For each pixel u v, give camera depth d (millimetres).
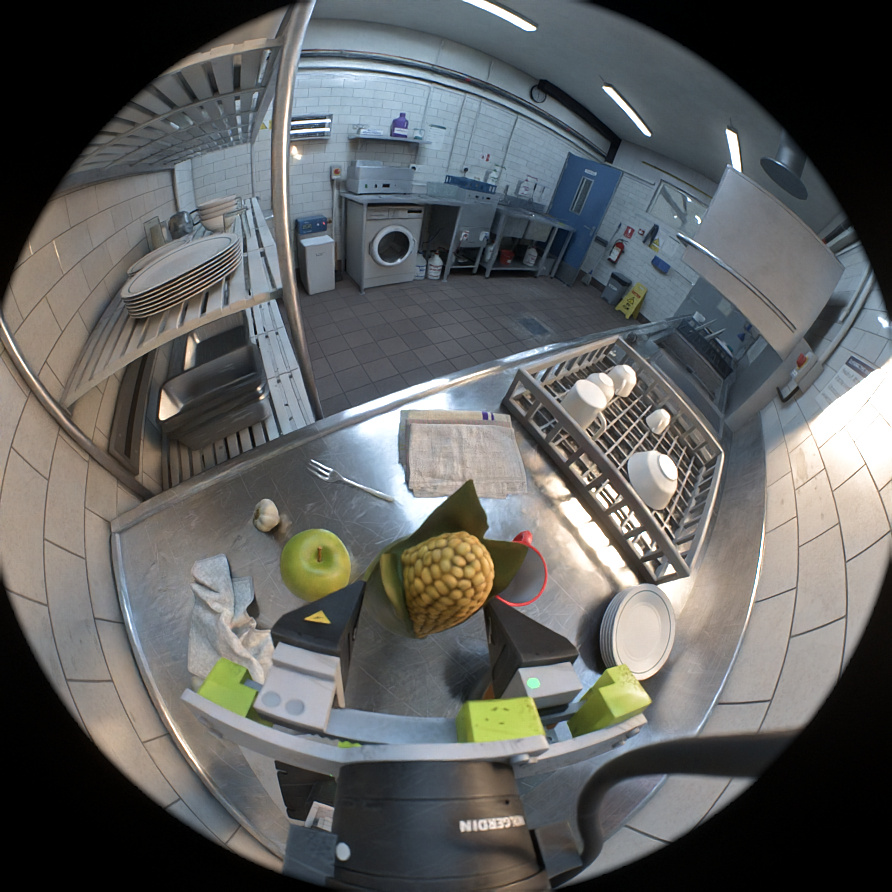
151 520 286
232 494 358
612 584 388
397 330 2081
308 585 245
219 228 544
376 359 1849
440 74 1004
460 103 1381
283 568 252
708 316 2097
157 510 296
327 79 736
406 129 1448
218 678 51
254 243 478
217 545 309
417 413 493
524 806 136
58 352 134
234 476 374
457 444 472
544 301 3016
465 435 484
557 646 84
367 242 1997
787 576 165
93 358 205
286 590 305
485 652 308
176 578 257
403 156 1779
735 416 797
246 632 244
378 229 1942
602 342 650
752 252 434
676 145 1171
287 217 257
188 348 680
